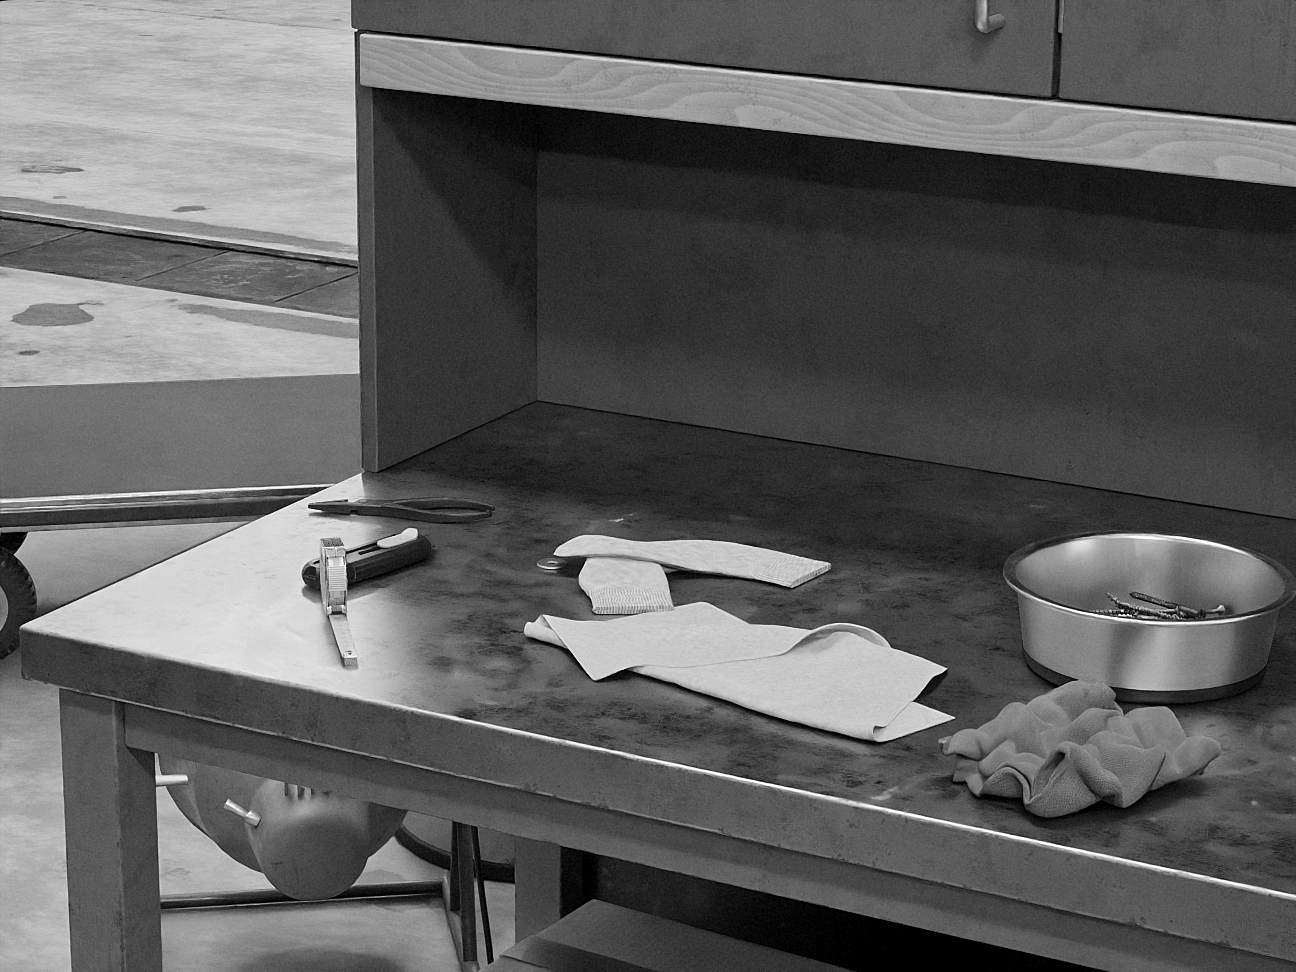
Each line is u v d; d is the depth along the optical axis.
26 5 11.323
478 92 2.662
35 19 11.014
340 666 2.360
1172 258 2.727
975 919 2.132
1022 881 2.073
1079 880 2.053
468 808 2.313
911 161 2.821
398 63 2.693
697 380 2.982
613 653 2.364
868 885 2.166
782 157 2.881
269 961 3.867
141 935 2.516
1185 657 2.283
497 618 2.467
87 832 2.485
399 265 2.817
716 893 3.104
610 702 2.294
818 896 2.188
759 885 2.209
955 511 2.747
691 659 2.371
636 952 2.850
